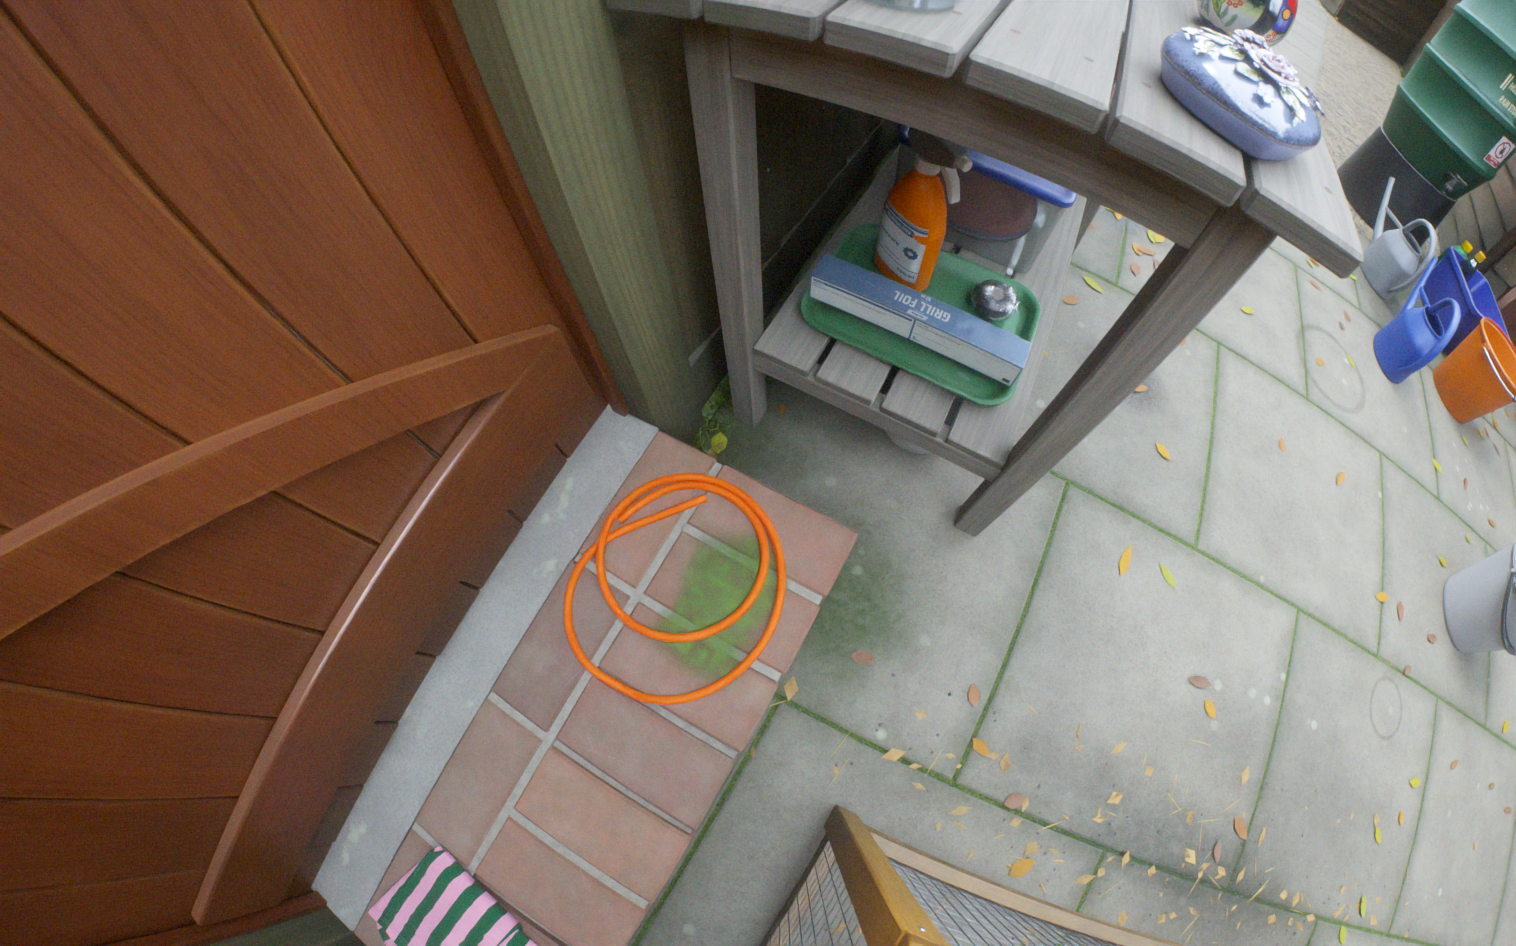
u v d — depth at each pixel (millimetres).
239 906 348
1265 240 270
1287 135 200
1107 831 682
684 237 664
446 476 511
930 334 709
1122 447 956
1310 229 213
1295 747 699
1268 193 217
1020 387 731
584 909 534
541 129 356
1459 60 711
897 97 346
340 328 349
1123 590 843
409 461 479
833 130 927
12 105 82
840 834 593
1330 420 981
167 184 183
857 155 1093
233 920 348
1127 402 997
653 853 566
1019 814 708
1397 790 621
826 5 281
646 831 578
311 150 261
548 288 560
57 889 153
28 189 108
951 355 721
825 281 727
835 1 286
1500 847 483
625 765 611
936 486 928
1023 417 983
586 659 656
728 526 737
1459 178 909
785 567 714
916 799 724
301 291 305
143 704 255
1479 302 1018
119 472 213
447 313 447
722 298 681
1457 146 864
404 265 380
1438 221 1126
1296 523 879
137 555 225
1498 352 863
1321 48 2308
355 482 423
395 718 595
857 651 813
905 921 306
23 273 121
